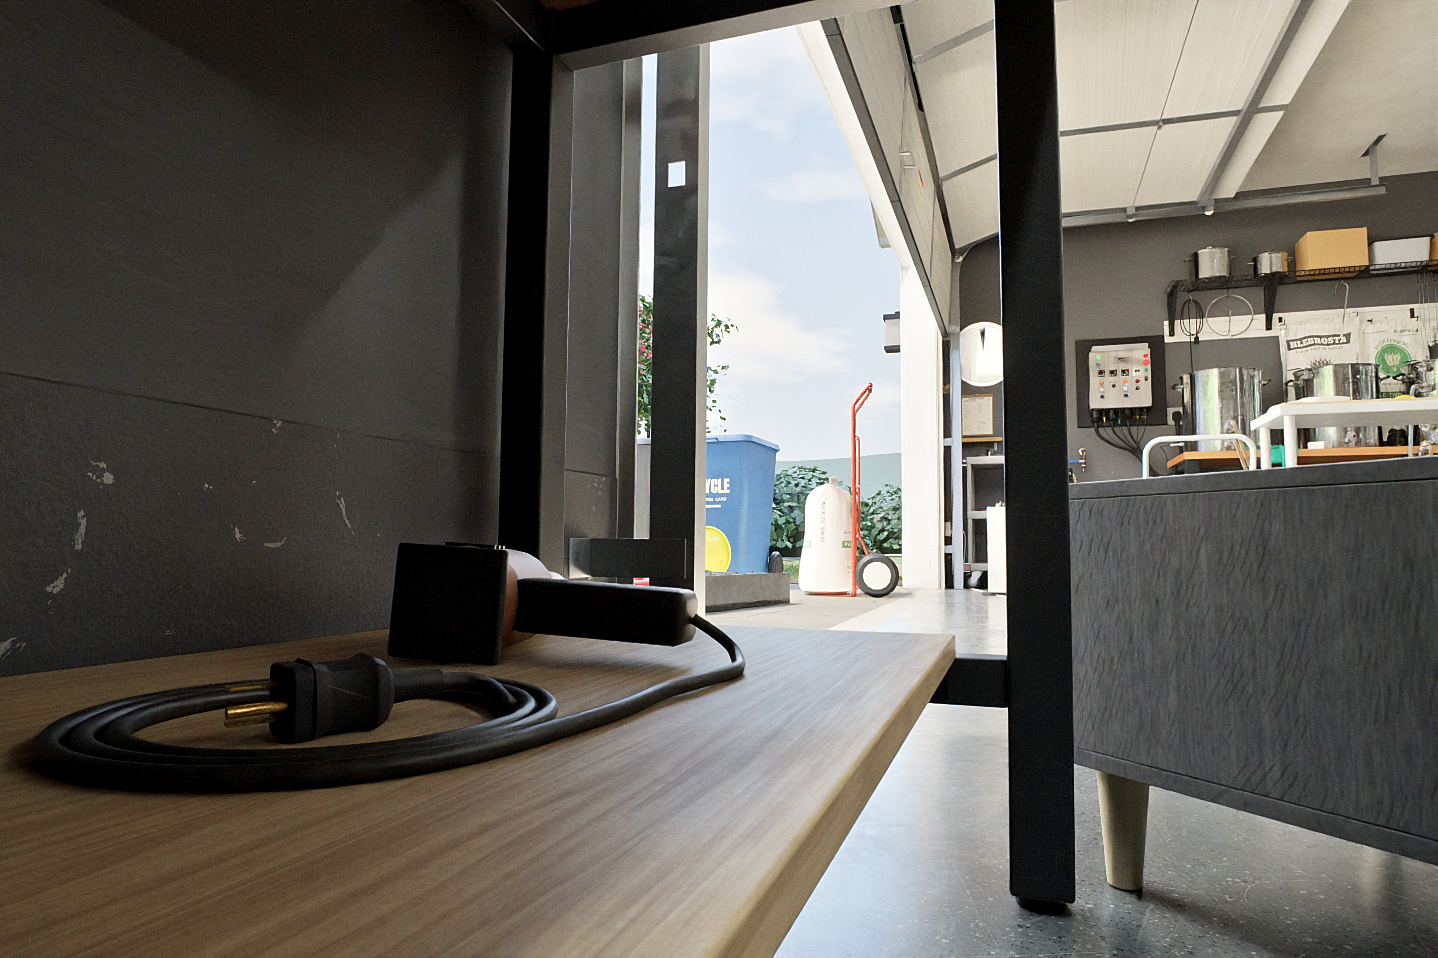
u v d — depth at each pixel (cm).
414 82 78.3
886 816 90.1
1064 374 67.8
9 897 16.4
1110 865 71.3
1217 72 387.2
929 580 573.5
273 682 30.4
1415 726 50.8
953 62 364.1
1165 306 592.1
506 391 85.5
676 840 20.4
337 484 68.3
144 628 52.8
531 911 16.3
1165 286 593.0
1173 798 96.5
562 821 21.7
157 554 53.7
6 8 45.9
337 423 68.9
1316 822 55.6
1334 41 405.2
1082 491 74.0
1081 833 84.7
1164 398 584.8
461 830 20.9
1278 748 58.1
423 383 79.0
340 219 69.5
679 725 33.4
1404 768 51.2
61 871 17.8
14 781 24.3
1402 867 75.0
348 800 23.2
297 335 65.1
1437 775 49.6
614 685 42.8
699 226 107.7
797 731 32.5
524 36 84.1
